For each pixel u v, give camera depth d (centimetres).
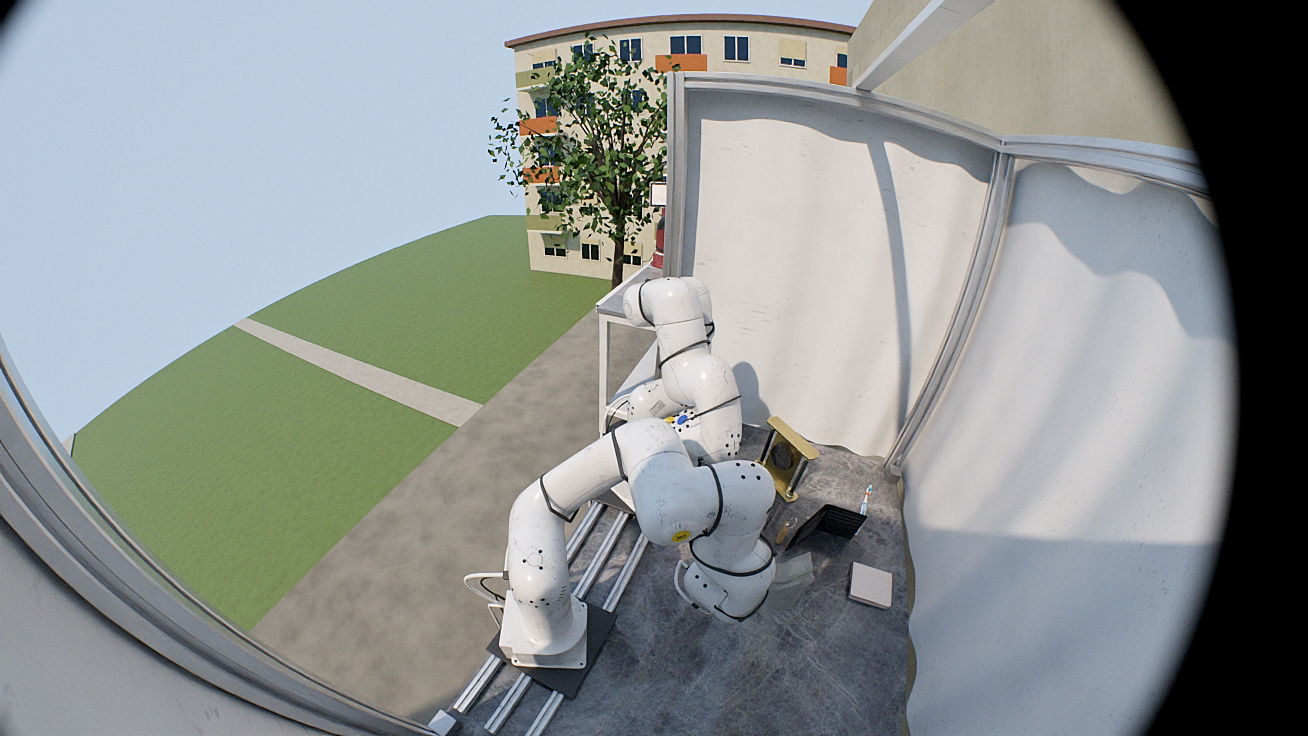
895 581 59.8
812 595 62.6
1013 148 30.5
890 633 50.9
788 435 80.7
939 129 41.6
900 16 75.4
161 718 7.7
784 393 99.6
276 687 19.2
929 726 30.0
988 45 31.3
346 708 25.2
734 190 78.1
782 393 99.9
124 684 6.8
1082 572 14.9
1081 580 14.6
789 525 77.7
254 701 16.5
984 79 38.6
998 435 43.0
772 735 42.1
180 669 12.2
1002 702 18.8
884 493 80.1
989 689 22.2
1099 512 15.2
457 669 126.1
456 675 124.0
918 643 45.9
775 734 42.2
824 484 86.0
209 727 10.6
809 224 72.9
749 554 42.2
